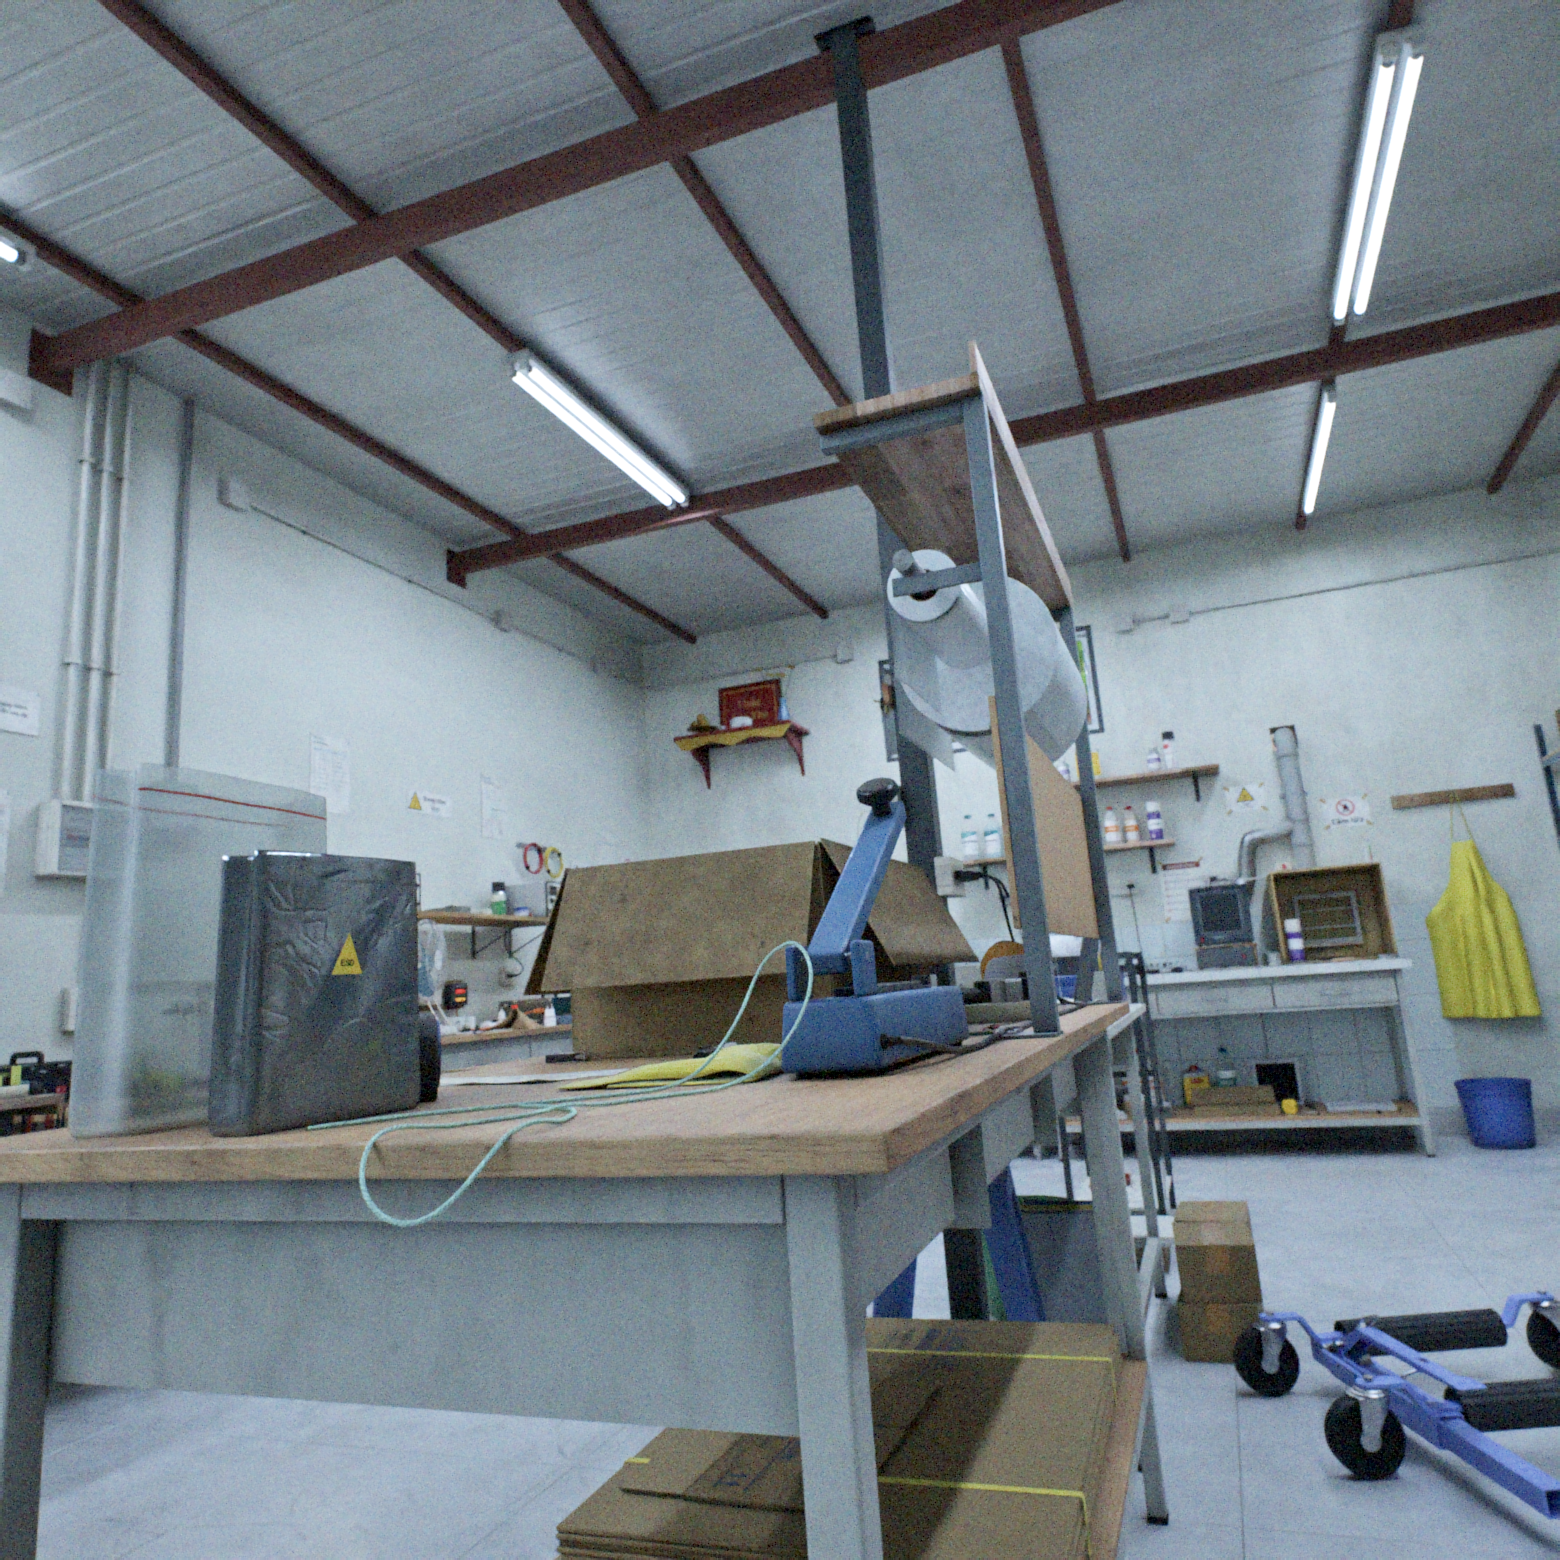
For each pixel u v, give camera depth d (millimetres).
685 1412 608
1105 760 5932
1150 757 5667
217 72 2589
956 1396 1558
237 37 2501
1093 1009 1742
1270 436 4796
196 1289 739
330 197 2950
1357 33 2709
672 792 6820
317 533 4427
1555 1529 1683
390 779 4665
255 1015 722
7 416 3305
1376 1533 1708
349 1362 688
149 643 3655
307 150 2840
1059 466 4946
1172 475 5114
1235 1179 4461
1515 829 5213
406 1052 822
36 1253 775
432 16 2483
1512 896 5172
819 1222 571
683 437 4443
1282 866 5130
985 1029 1373
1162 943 5675
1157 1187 3525
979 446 1282
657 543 5467
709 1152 556
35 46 2487
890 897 1395
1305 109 2942
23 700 3226
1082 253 3477
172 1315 742
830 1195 571
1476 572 5455
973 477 1278
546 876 5669
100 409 3606
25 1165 719
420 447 4374
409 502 4839
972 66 2725
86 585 3471
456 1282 671
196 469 3937
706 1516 1254
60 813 3196
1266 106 2922
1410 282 3748
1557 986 5051
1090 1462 1353
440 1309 672
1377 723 5497
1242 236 3445
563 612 6199
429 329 3621
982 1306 2009
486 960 5106
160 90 2627
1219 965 5034
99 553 3502
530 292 3474
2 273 3214
